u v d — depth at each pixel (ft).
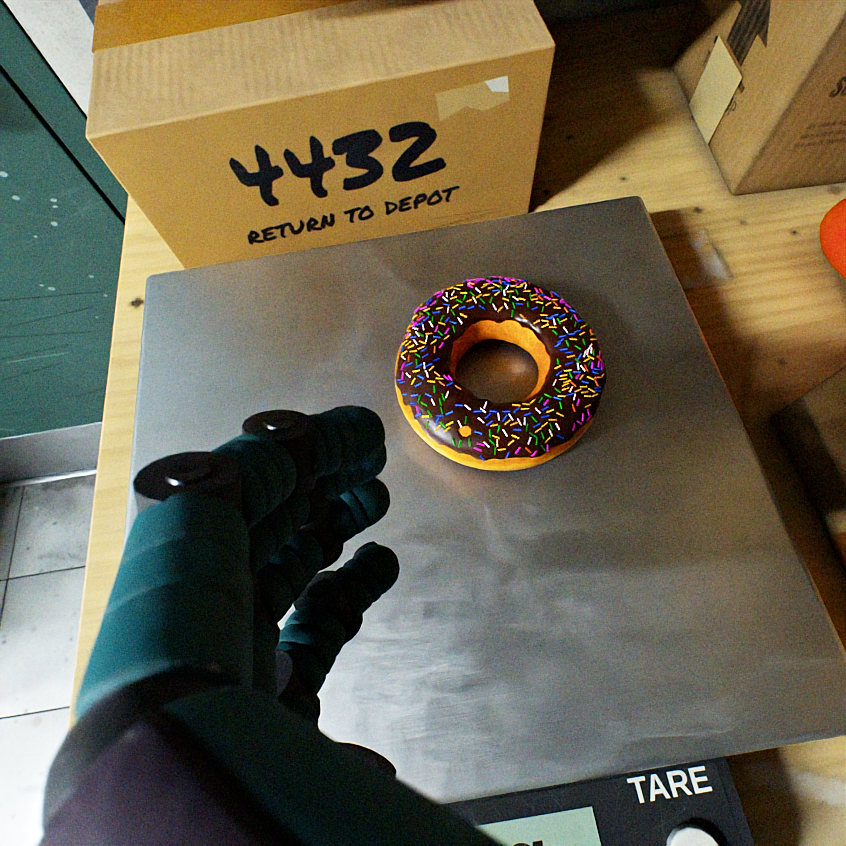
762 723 0.654
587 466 0.805
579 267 0.961
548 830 0.654
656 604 0.718
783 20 1.002
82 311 2.451
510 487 0.799
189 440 0.866
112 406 1.101
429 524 0.783
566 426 0.729
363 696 0.694
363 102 0.907
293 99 0.877
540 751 0.657
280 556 0.370
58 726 3.454
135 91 0.902
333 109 0.907
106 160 0.907
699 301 1.116
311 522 0.366
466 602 0.735
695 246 1.177
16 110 1.580
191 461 0.235
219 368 0.920
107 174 1.822
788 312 1.091
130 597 0.166
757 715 0.658
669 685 0.677
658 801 0.660
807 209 1.200
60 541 3.974
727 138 1.216
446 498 0.798
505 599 0.733
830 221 1.081
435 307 0.813
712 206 1.221
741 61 1.136
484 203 1.182
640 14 1.536
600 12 1.586
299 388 0.893
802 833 0.741
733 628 0.700
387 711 0.685
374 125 0.951
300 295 0.975
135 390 1.113
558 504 0.783
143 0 1.017
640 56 1.458
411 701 0.688
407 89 0.902
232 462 0.240
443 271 0.977
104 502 1.013
